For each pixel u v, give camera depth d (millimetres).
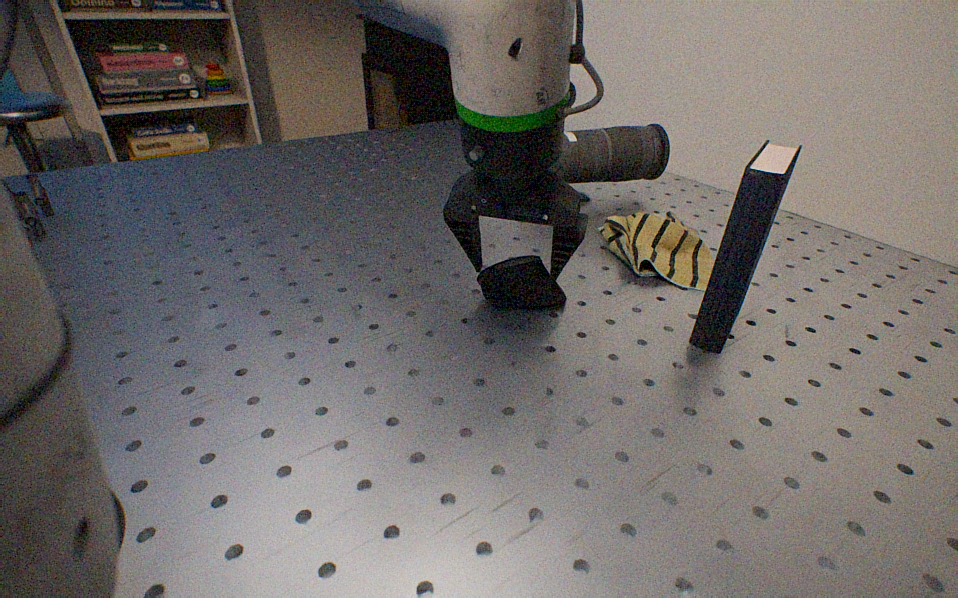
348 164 1136
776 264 772
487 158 445
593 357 562
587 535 378
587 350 573
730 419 486
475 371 536
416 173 1095
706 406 500
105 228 812
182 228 820
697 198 1012
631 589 345
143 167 1077
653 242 780
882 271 762
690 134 1082
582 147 887
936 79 735
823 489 420
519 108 399
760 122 956
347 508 391
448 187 1025
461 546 368
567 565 358
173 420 464
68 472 144
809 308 665
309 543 366
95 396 488
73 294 642
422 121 2057
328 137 1330
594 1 1184
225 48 2203
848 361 569
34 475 130
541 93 394
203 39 2195
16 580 129
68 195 929
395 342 575
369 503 396
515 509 395
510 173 451
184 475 413
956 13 698
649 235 784
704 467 440
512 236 831
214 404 483
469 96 405
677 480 423
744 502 407
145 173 1045
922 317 654
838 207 890
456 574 350
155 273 693
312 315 617
